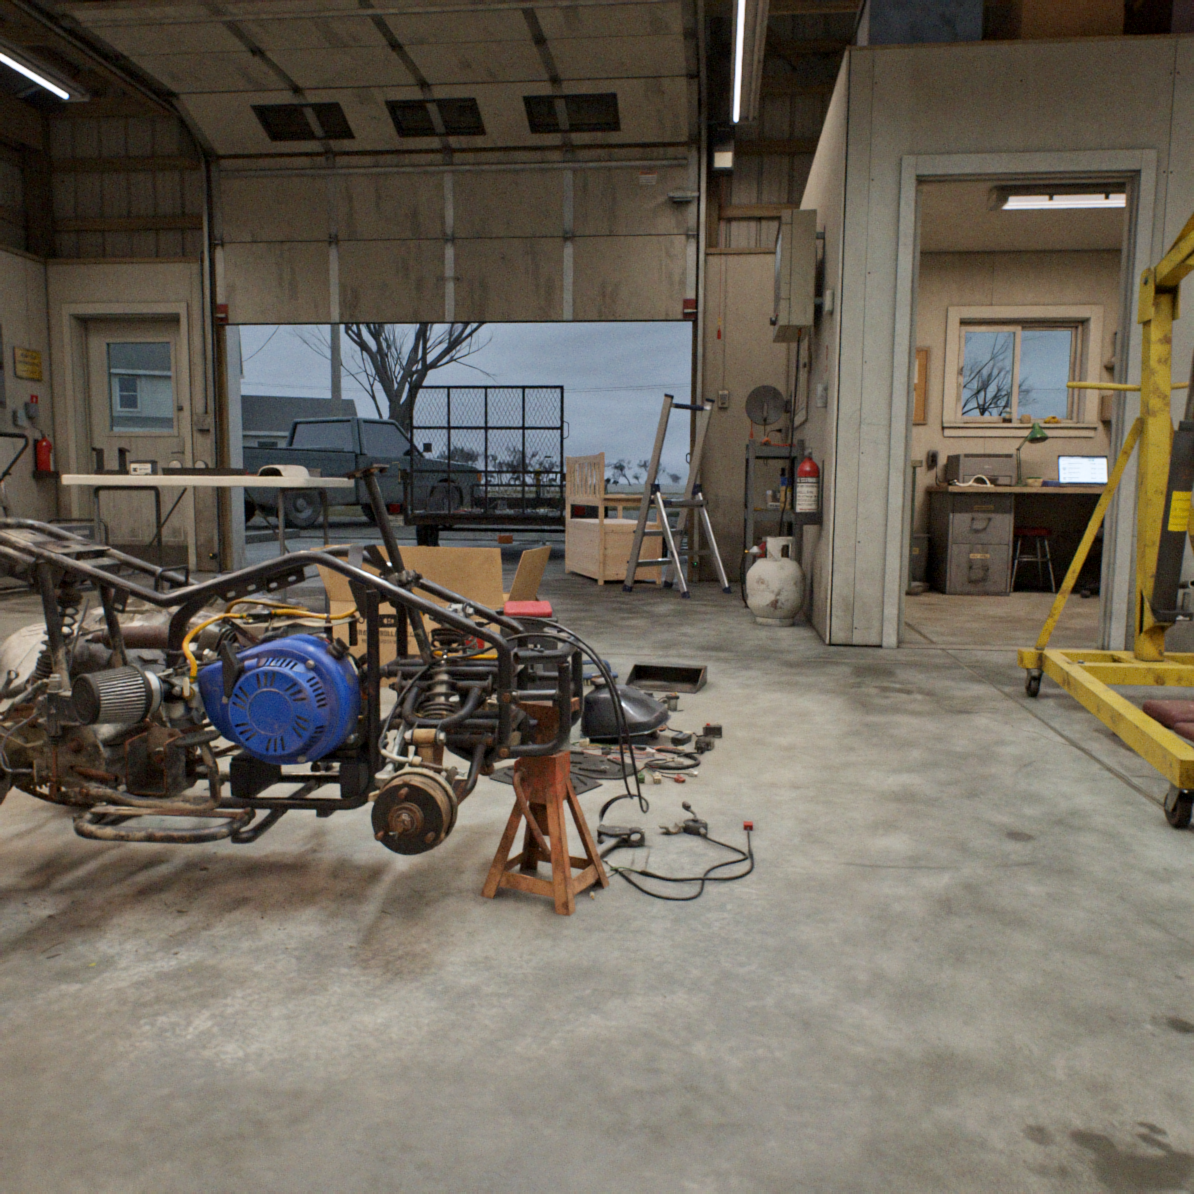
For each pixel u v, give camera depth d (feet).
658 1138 3.584
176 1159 3.448
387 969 4.817
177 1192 3.287
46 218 26.348
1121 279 14.160
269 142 24.485
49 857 6.218
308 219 25.064
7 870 6.003
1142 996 4.631
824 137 16.882
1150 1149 3.551
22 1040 4.173
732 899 5.680
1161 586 10.279
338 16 19.064
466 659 5.915
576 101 24.784
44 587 5.716
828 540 14.942
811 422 18.126
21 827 6.754
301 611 5.842
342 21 19.417
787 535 21.669
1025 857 6.379
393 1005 4.486
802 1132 3.627
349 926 5.286
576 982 4.711
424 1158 3.465
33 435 25.968
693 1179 3.373
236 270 25.434
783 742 9.228
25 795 7.446
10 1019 4.336
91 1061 4.028
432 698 5.468
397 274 24.990
